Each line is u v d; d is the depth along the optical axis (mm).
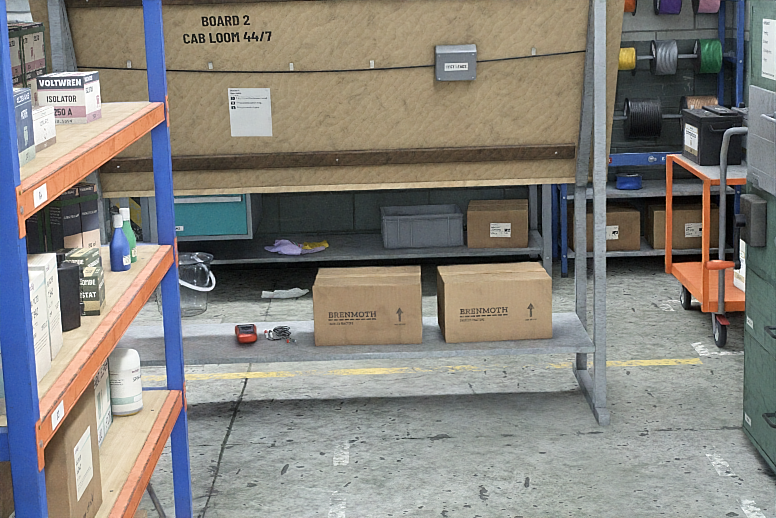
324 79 5047
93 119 3054
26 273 2087
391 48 4967
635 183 7312
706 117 6059
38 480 2122
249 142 5222
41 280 2404
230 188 5356
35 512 2131
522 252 7094
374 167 5309
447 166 5313
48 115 2618
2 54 1998
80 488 2648
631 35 7492
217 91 5071
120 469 3041
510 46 4972
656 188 7336
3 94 2008
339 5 4850
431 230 7211
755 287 4449
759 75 4325
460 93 5098
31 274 2391
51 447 2546
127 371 3384
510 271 5187
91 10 4844
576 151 5279
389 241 7210
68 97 2995
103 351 2646
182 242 7587
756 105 4308
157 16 3427
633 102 7258
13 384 2092
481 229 7160
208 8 4848
